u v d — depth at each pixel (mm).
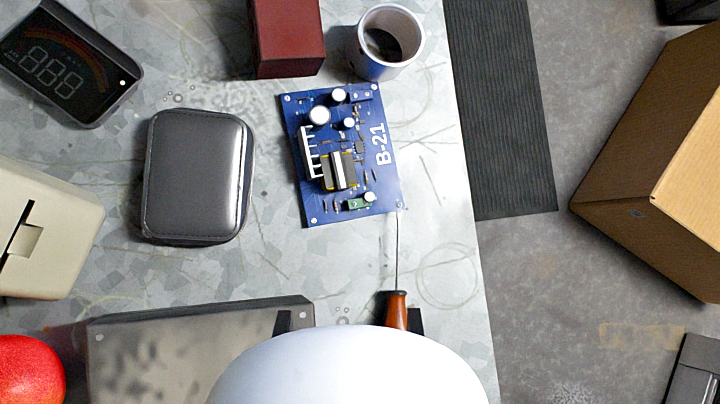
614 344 1493
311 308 406
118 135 444
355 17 498
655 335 1526
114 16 450
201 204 429
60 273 368
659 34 1595
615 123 1540
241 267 460
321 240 478
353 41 461
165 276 446
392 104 501
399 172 498
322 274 476
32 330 421
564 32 1521
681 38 1538
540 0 1509
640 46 1577
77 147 437
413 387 129
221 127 437
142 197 435
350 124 470
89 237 378
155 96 453
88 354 369
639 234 1383
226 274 457
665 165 1223
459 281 505
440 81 514
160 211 422
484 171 1433
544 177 1472
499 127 1451
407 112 504
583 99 1521
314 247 476
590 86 1529
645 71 1575
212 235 432
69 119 437
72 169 435
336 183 452
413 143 503
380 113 490
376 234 490
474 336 505
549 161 1480
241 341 391
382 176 486
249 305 412
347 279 481
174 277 447
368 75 483
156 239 446
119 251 439
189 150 430
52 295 369
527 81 1480
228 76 468
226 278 457
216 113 443
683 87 1378
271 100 475
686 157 1582
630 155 1374
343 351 137
